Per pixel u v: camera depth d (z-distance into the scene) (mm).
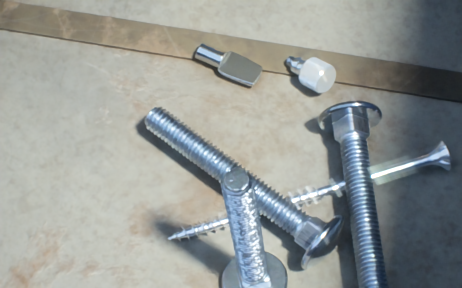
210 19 475
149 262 435
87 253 436
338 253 437
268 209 429
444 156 442
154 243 438
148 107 459
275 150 453
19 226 439
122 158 451
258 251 400
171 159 451
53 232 439
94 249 436
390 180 449
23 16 472
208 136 455
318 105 460
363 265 419
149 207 443
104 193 445
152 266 434
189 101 460
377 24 475
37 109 458
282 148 453
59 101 460
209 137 454
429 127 457
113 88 462
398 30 474
